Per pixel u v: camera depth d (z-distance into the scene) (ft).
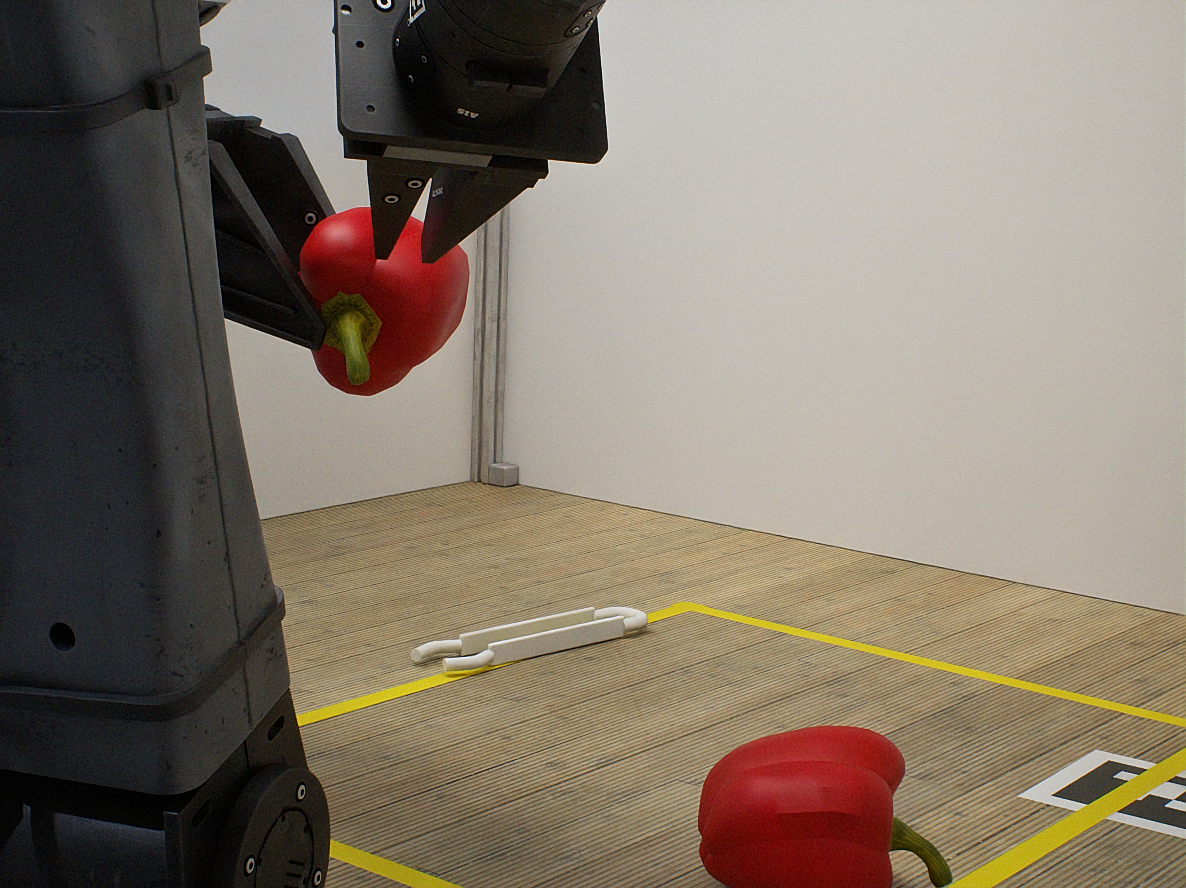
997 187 4.745
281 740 1.652
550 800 3.242
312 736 3.511
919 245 4.889
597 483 5.592
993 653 4.203
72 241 1.370
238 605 1.544
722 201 5.232
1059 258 4.667
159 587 1.465
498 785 3.302
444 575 4.687
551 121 2.505
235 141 3.110
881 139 4.923
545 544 5.041
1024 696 3.908
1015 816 3.250
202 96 1.430
